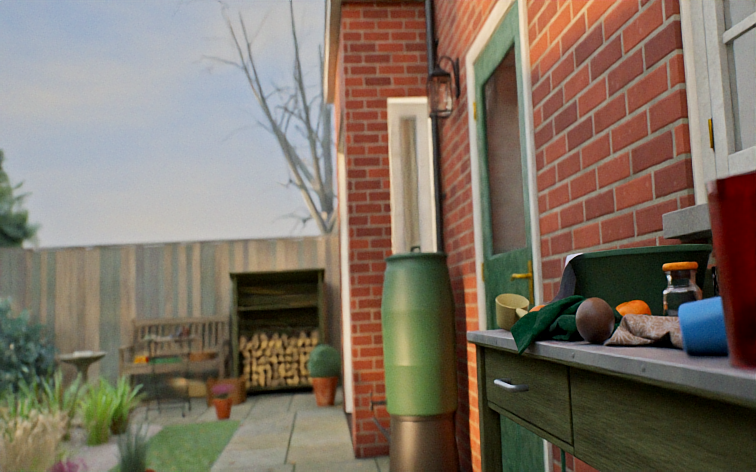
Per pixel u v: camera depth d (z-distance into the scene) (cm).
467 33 369.7
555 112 238.8
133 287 862.8
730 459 61.2
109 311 855.9
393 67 485.5
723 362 64.3
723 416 62.1
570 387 100.7
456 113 403.9
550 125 244.2
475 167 355.3
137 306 860.3
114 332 854.4
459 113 395.6
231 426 616.0
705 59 153.1
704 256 130.8
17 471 385.8
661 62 165.4
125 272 862.5
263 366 815.3
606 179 198.5
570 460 233.7
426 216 487.9
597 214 205.6
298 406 719.6
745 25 140.4
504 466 319.0
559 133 235.5
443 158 448.5
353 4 486.6
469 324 384.8
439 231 443.0
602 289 134.3
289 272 825.2
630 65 181.6
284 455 480.1
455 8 398.4
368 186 475.4
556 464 247.8
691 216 146.0
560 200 236.3
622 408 82.9
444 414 379.3
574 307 110.5
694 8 156.8
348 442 513.6
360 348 464.2
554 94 239.3
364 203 473.9
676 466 70.6
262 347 819.2
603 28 197.7
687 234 148.1
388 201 475.9
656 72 167.9
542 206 255.3
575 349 90.8
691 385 62.6
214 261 876.0
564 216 232.9
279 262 885.2
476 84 352.6
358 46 484.1
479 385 152.4
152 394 851.8
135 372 794.3
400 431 381.7
